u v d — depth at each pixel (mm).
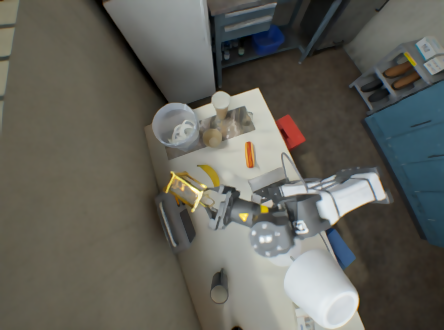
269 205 677
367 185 289
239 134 775
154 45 866
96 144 414
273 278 621
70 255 241
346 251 890
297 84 1690
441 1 947
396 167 1319
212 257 645
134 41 796
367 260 1255
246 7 888
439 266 1215
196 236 666
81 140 363
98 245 307
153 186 684
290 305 593
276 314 585
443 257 1232
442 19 972
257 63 1764
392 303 1158
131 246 407
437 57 950
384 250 1270
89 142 389
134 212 481
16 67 240
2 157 189
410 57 1058
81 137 366
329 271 340
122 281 328
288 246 199
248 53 1589
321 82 1696
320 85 1686
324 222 250
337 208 259
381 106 1509
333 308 296
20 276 166
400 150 1241
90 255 279
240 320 582
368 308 1157
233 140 770
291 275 376
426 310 1134
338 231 1323
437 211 1077
